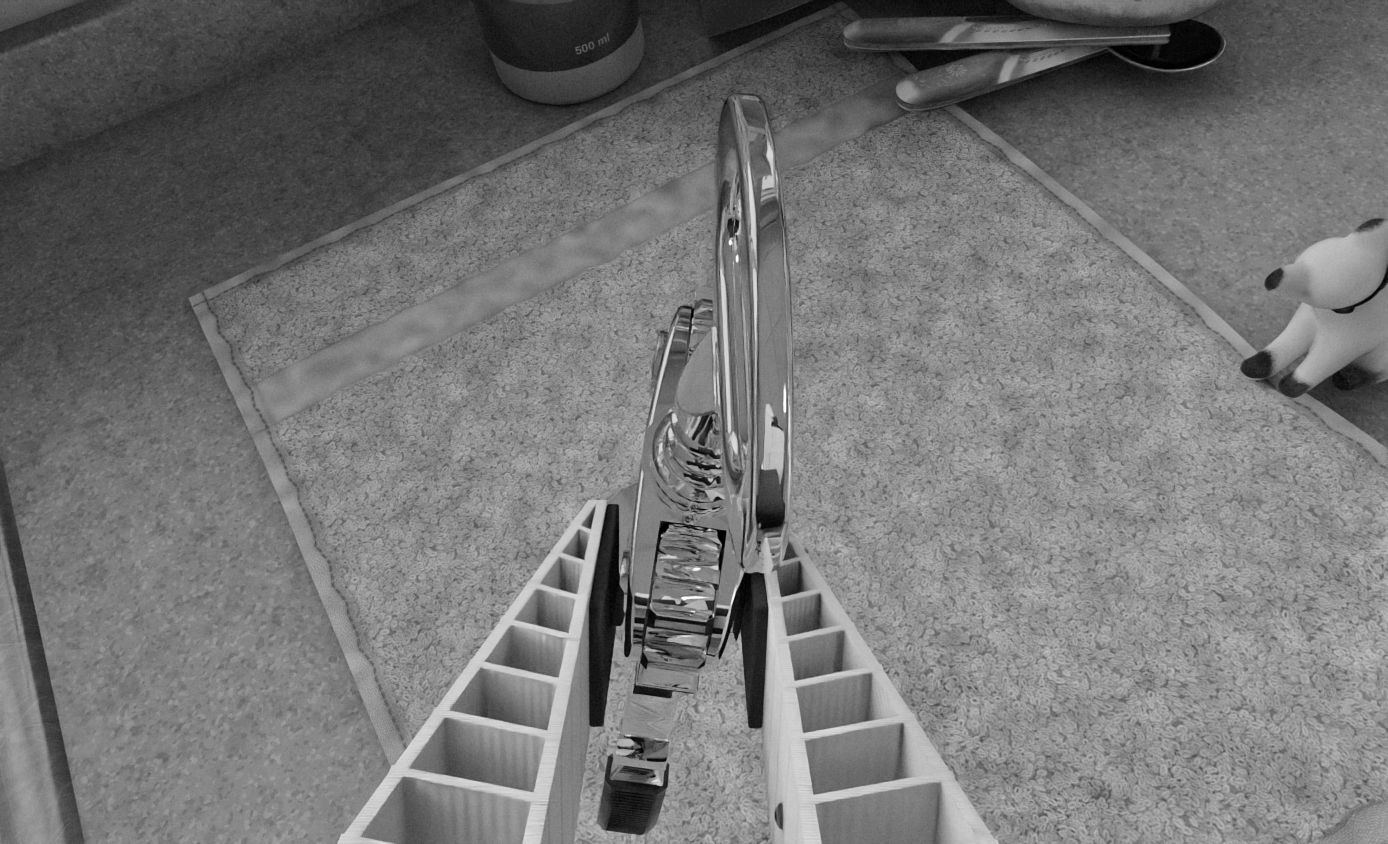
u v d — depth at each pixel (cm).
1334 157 38.4
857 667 13.0
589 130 42.8
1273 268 35.9
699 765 27.9
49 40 43.1
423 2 49.7
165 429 36.8
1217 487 31.0
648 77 45.0
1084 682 28.2
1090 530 30.6
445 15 48.9
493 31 42.3
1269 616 28.7
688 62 45.3
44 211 43.9
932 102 40.5
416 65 47.0
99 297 40.8
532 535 32.4
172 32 45.2
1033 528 30.8
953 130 40.7
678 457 14.0
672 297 37.4
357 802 28.8
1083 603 29.4
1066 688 28.1
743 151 10.2
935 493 31.8
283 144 44.8
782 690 12.1
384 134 44.6
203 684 31.2
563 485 33.3
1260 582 29.3
